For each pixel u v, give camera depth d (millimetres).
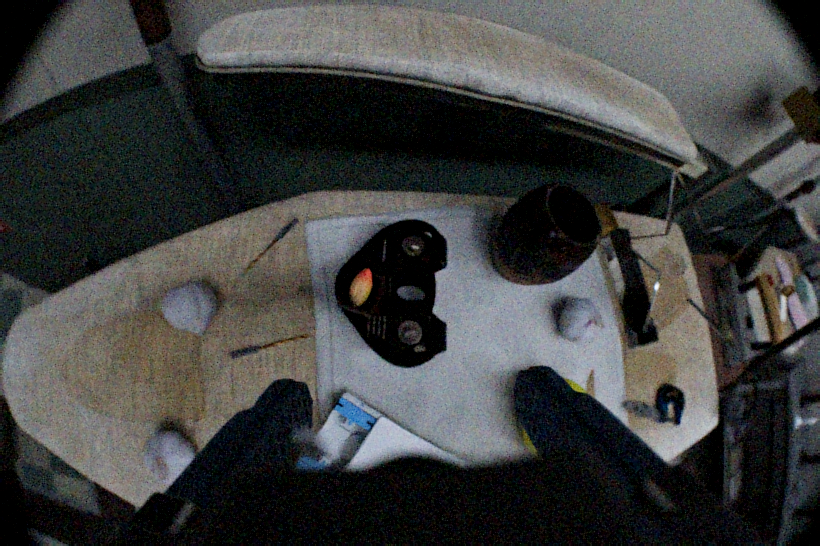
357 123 393
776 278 605
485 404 293
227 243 280
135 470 195
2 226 299
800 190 429
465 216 347
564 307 344
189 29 195
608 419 57
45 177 275
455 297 317
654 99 258
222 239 280
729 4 144
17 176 231
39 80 136
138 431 208
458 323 310
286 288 283
